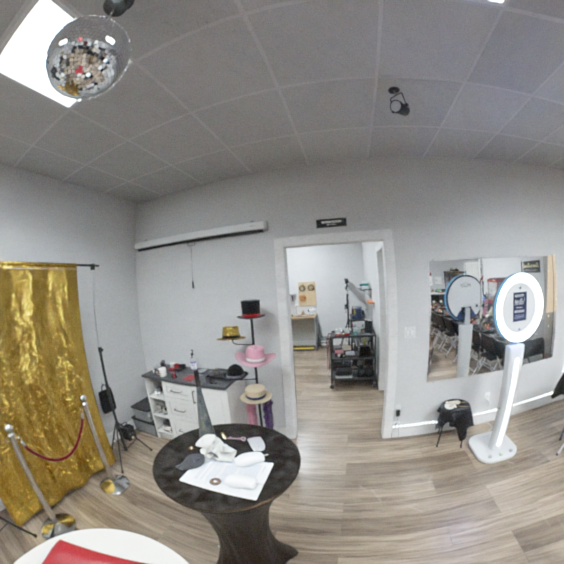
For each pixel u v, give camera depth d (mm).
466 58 776
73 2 354
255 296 2625
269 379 2607
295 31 808
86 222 2211
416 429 2214
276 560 805
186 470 751
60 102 866
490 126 1362
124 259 2819
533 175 1804
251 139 1900
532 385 1845
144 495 1449
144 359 3020
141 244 2892
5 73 464
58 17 376
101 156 1663
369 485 1615
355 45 883
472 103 1158
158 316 2939
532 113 996
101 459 1459
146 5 509
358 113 1543
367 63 1014
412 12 591
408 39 770
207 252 2750
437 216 2170
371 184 2323
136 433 2461
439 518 1029
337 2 612
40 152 1241
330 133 1852
